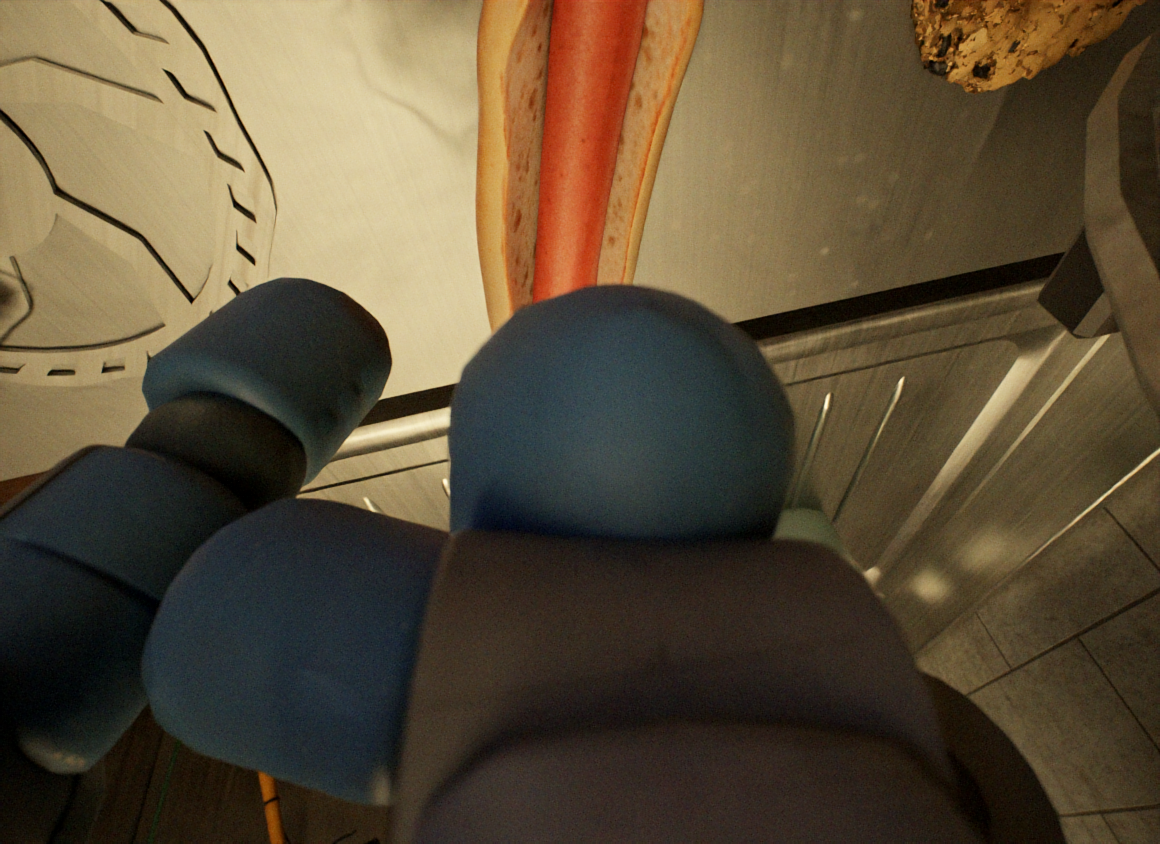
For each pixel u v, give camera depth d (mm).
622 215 156
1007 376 341
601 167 135
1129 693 370
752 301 228
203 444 61
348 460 271
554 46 117
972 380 338
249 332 70
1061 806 456
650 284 211
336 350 76
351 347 78
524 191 152
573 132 127
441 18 136
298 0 128
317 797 1802
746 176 184
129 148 144
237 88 139
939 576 532
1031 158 201
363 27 134
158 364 67
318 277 182
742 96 164
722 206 191
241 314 72
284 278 81
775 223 201
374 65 141
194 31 129
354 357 79
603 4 106
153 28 127
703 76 158
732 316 233
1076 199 220
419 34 137
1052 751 453
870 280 232
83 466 56
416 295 195
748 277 218
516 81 123
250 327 71
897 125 181
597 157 132
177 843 1764
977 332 292
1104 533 363
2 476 221
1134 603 353
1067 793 446
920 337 285
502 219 146
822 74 164
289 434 69
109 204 153
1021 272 276
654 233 194
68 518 51
